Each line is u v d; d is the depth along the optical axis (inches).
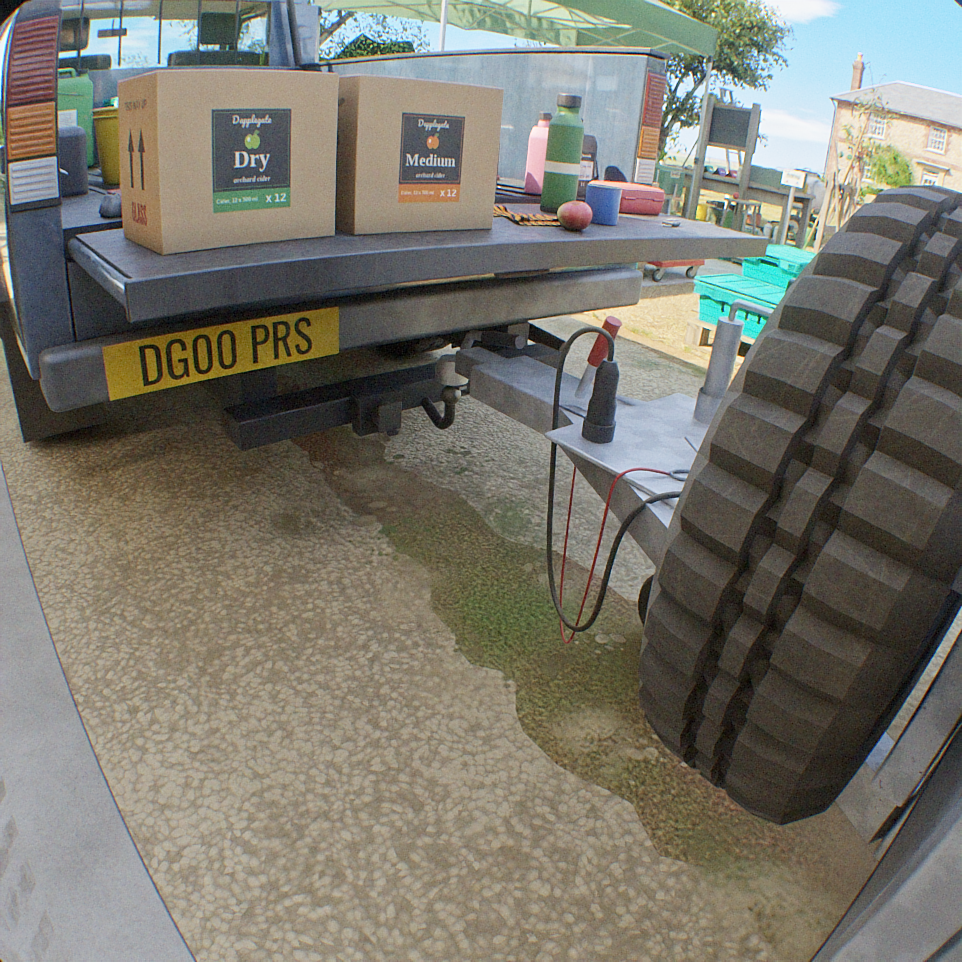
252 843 39.58
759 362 12.97
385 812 42.92
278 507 74.33
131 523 68.97
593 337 141.84
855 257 12.56
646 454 43.84
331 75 37.77
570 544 72.97
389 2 221.56
